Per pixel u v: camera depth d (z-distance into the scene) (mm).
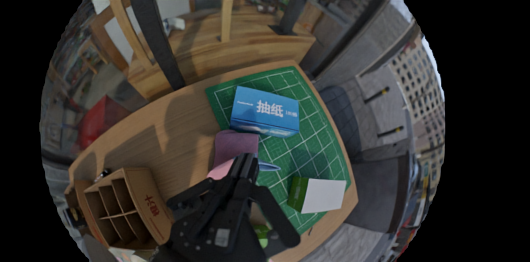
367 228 381
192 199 97
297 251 186
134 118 230
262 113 210
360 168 675
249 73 310
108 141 195
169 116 247
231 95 279
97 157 170
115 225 91
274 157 252
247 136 234
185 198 94
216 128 255
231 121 208
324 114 308
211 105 265
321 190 183
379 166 477
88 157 156
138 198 124
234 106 206
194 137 243
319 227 213
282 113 216
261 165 164
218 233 57
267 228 189
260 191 88
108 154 186
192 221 66
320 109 311
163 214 161
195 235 57
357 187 671
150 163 210
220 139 226
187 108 258
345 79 1423
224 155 231
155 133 231
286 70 333
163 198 194
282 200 226
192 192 100
